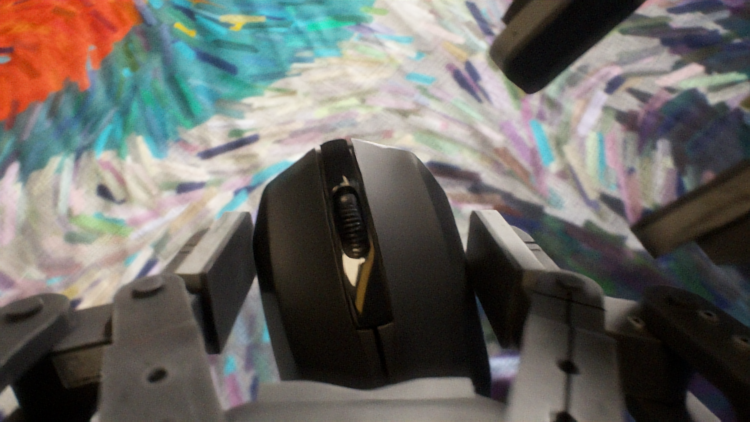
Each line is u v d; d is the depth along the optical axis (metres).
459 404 0.053
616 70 0.337
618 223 0.288
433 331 0.100
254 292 0.283
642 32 0.350
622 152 0.308
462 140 0.320
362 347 0.097
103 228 0.307
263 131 0.333
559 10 0.076
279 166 0.320
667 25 0.352
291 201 0.113
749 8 0.354
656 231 0.065
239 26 0.378
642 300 0.075
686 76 0.331
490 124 0.324
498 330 0.096
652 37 0.348
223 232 0.100
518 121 0.323
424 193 0.113
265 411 0.052
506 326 0.091
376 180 0.113
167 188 0.317
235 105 0.344
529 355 0.053
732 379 0.058
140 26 0.385
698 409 0.075
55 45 0.381
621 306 0.080
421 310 0.100
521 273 0.085
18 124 0.349
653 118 0.318
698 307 0.072
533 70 0.089
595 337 0.057
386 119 0.331
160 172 0.323
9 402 0.264
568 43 0.086
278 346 0.106
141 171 0.325
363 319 0.097
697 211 0.061
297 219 0.110
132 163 0.328
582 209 0.293
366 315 0.097
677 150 0.306
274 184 0.116
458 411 0.052
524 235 0.110
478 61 0.348
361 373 0.096
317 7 0.382
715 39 0.343
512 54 0.081
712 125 0.313
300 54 0.361
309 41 0.366
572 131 0.317
